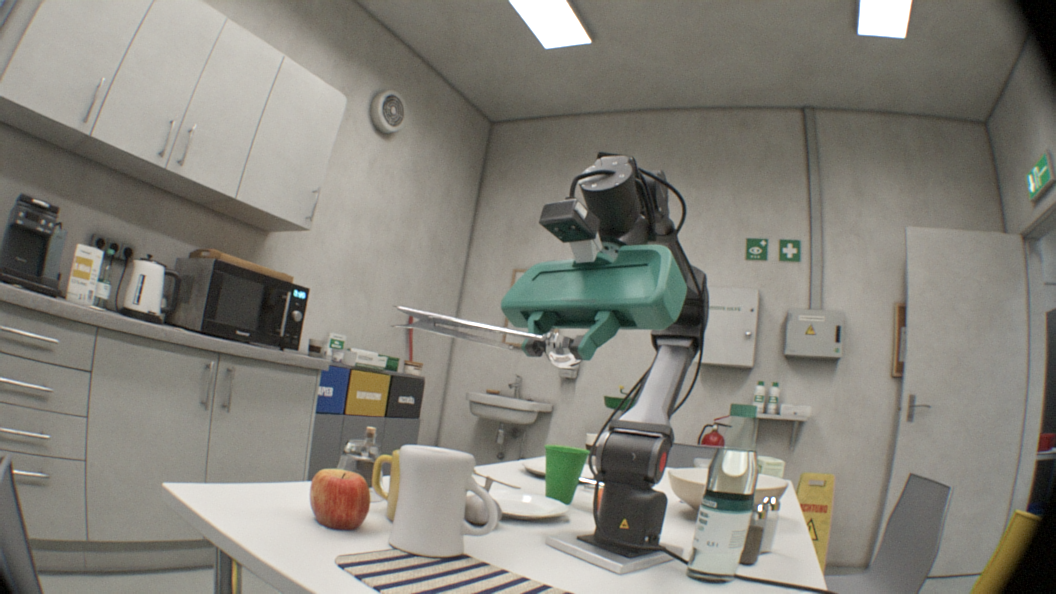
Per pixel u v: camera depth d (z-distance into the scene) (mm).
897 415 2403
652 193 592
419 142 3468
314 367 1985
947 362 2114
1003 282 1984
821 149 2977
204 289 1745
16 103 1017
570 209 492
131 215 1770
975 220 2337
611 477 640
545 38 2936
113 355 1260
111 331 1256
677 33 2696
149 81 1487
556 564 562
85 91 1256
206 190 1842
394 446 2765
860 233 2755
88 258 1312
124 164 1592
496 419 3236
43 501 967
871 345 2588
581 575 529
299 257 2643
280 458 1865
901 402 2236
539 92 3673
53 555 989
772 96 3063
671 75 3139
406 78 3290
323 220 2778
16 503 255
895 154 2705
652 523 594
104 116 1347
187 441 1495
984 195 2317
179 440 1466
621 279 493
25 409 963
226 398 1653
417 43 3223
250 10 2155
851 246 2771
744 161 3225
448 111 3732
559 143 3921
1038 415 1702
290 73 2089
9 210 1244
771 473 1231
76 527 1057
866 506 2355
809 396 2714
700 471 987
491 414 3244
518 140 4102
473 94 3836
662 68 3084
